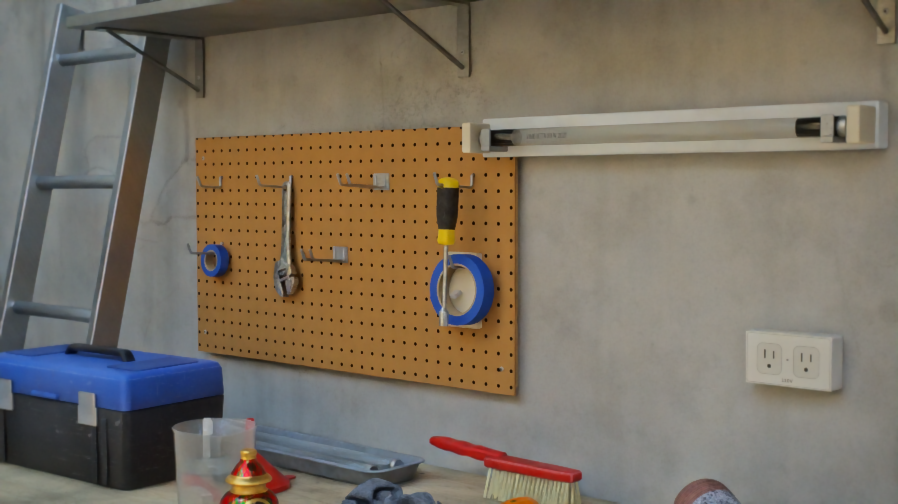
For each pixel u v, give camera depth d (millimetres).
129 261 2414
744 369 1677
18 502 1825
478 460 2001
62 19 2666
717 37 1685
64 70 2674
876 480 1560
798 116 1571
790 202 1623
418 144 2029
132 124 2410
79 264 2763
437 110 2030
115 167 2654
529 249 1915
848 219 1571
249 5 1998
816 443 1612
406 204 2052
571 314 1866
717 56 1686
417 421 2088
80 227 2754
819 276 1600
